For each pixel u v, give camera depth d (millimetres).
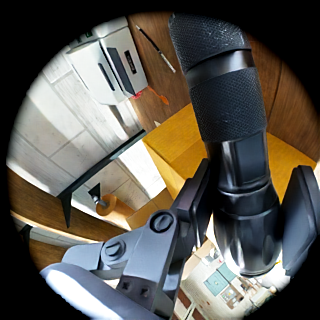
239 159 51
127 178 981
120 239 56
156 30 235
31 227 673
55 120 534
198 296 6518
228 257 73
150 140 251
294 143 181
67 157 653
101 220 991
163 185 1311
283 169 172
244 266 68
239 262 69
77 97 540
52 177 655
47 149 574
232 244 66
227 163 54
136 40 303
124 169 919
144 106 567
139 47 315
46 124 520
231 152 51
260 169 54
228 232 65
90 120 627
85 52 267
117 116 695
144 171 1045
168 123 263
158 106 465
